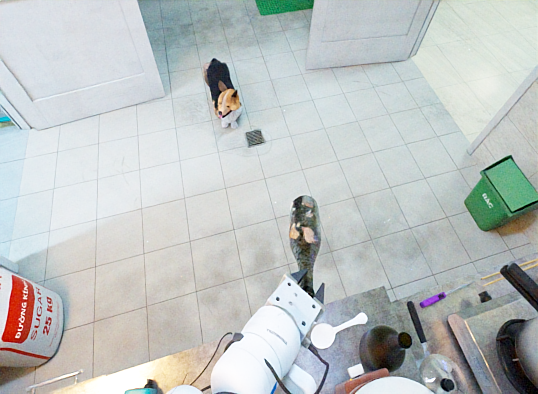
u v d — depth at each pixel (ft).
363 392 2.148
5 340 4.346
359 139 7.955
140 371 2.867
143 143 7.671
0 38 6.021
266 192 7.111
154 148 7.609
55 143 7.584
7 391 5.124
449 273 6.331
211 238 6.530
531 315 3.661
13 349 4.508
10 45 6.173
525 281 3.043
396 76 9.159
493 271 4.304
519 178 5.970
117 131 7.826
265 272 6.220
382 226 6.793
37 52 6.455
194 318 5.761
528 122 6.282
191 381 2.842
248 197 7.032
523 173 6.322
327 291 6.078
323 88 8.815
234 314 5.817
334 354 2.988
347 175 7.409
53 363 5.338
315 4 7.609
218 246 6.450
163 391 2.798
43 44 6.388
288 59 9.368
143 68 7.585
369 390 2.148
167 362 2.910
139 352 5.462
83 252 6.295
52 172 7.183
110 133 7.788
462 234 6.762
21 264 6.138
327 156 7.662
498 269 4.320
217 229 6.633
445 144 7.967
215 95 7.396
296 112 8.336
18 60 6.428
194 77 8.860
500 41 10.143
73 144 7.587
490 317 3.635
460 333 3.716
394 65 9.393
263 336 1.171
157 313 5.781
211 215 6.786
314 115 8.305
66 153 7.452
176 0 10.663
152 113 8.153
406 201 7.116
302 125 8.121
